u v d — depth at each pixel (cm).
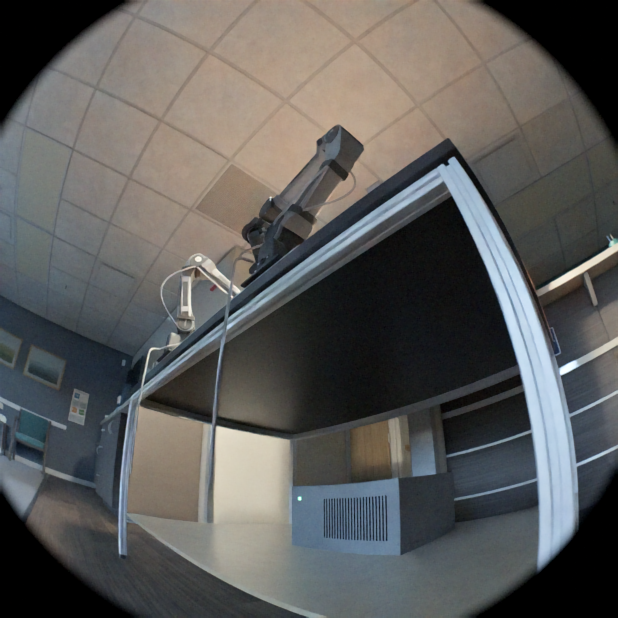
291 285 52.8
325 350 79.9
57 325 409.1
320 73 154.3
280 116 180.9
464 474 113.9
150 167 206.5
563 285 100.4
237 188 232.3
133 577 62.9
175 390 110.5
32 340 364.7
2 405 272.4
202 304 294.1
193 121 178.9
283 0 110.2
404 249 49.7
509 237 45.6
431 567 39.6
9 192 192.1
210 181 224.2
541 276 311.2
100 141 178.2
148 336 432.5
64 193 211.7
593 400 80.4
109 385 442.8
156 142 188.9
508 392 114.3
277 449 222.3
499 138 178.5
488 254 26.8
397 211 39.4
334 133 66.7
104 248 276.7
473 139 183.6
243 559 55.3
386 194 40.7
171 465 174.0
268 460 212.5
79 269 301.0
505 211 237.6
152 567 80.5
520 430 103.0
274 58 144.9
